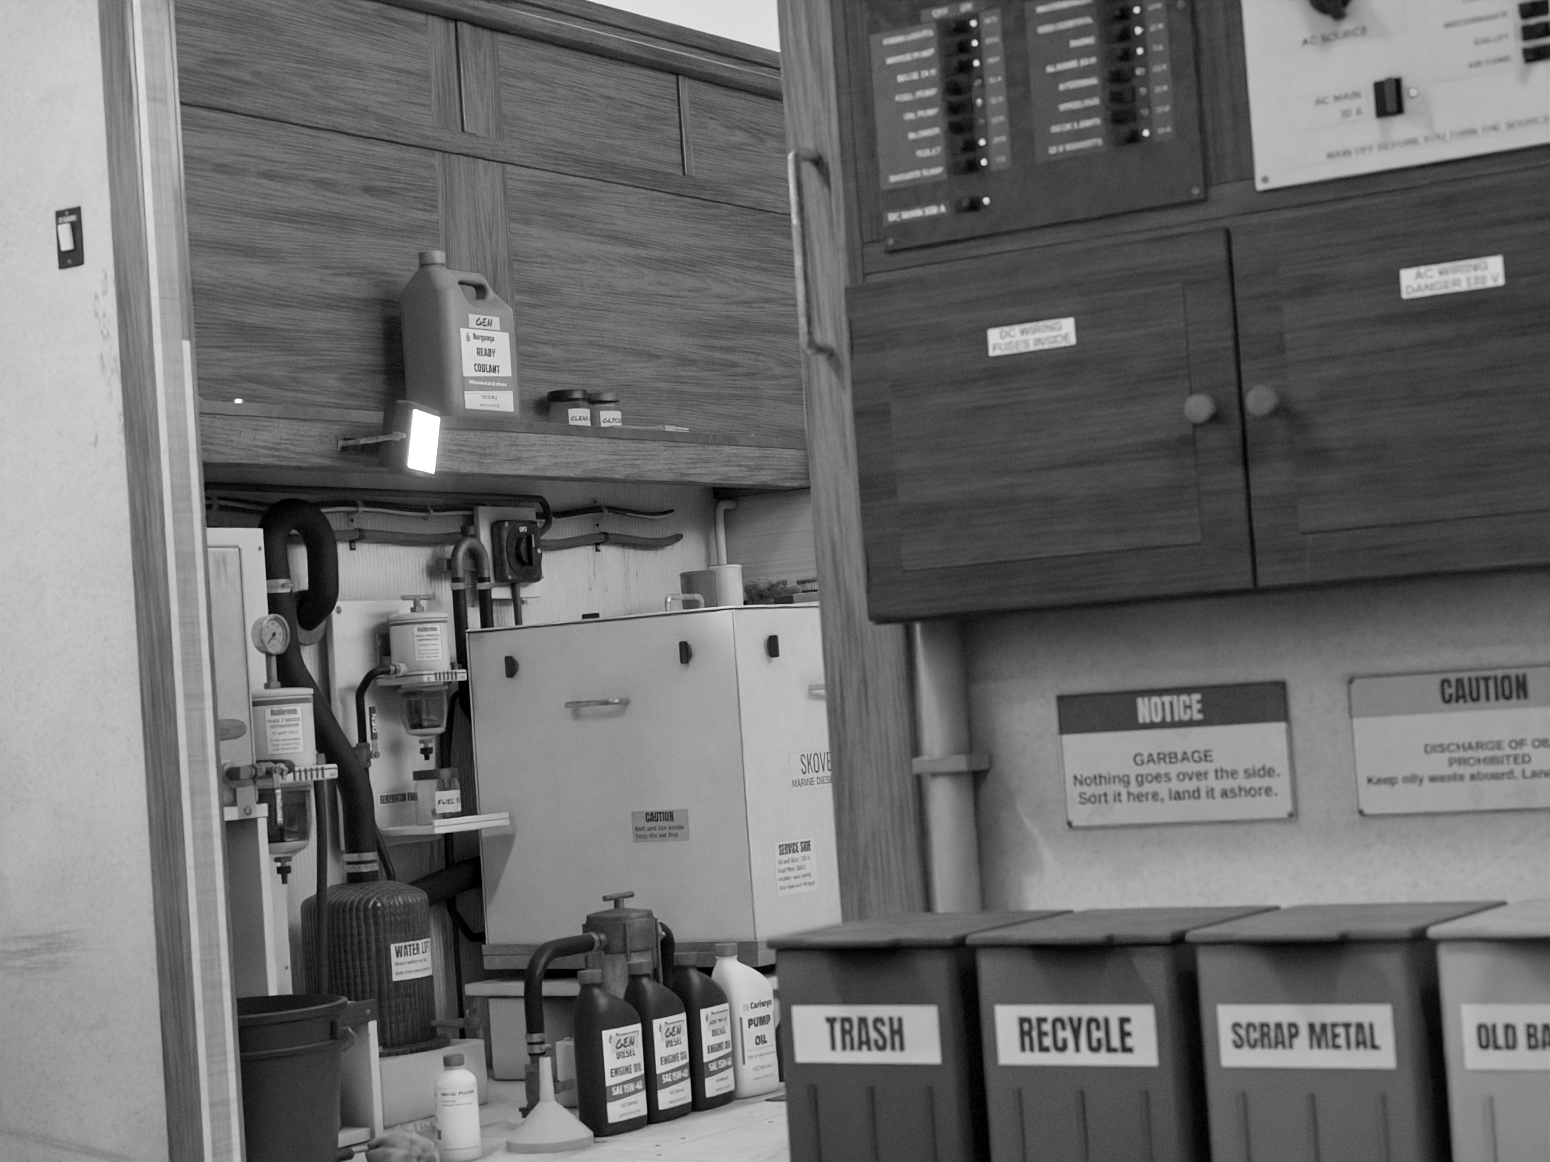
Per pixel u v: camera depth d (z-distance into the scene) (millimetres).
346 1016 4169
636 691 4694
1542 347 2471
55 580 3614
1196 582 2646
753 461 5413
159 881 3504
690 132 5726
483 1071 4532
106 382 3565
